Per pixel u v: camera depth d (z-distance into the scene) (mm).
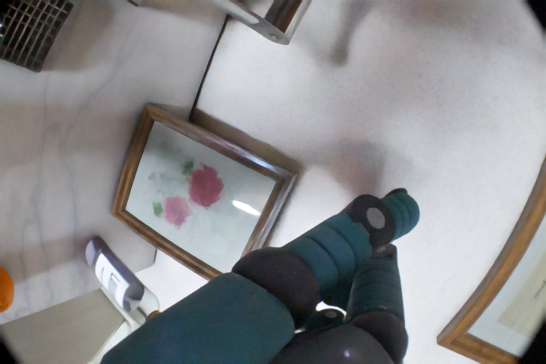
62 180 253
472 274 244
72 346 367
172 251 322
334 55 299
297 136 332
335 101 305
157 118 313
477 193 239
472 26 214
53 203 251
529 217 192
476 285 241
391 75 272
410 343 283
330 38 298
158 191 327
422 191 270
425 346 273
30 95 179
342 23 288
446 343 241
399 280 75
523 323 197
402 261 286
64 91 212
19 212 209
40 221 240
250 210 303
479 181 237
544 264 187
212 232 315
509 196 218
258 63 345
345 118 303
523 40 182
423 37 246
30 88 176
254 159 286
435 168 261
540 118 188
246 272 57
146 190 332
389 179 287
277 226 357
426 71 252
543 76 176
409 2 245
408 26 252
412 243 279
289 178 279
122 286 285
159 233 333
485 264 236
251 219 304
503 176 221
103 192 316
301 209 339
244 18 144
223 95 375
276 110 341
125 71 267
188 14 295
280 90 335
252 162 289
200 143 306
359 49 284
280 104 337
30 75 170
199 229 319
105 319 475
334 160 314
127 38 246
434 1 230
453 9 221
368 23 274
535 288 192
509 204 219
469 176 242
